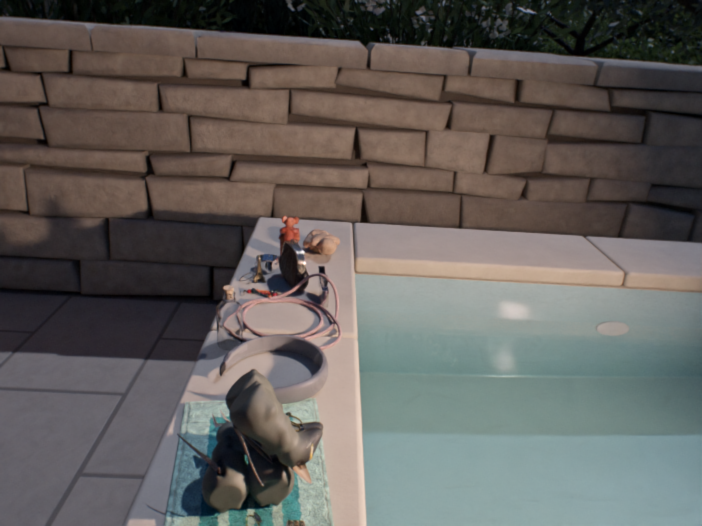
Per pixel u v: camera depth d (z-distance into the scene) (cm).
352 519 57.6
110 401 152.3
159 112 182.2
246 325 91.8
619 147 187.8
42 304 199.2
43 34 170.5
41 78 179.3
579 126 184.7
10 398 150.8
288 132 184.7
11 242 198.6
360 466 64.8
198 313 201.0
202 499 58.2
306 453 55.9
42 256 201.2
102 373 163.7
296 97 180.1
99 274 203.8
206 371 80.0
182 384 161.4
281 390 72.5
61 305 199.9
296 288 102.6
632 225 198.8
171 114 182.0
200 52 172.5
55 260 203.5
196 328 191.2
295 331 92.4
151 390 157.9
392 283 126.3
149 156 192.8
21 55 174.2
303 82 178.1
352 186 191.4
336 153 187.5
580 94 180.1
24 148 185.5
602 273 126.1
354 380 80.4
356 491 61.1
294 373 81.0
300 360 84.2
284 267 107.9
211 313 201.6
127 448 136.3
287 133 184.8
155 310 200.7
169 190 191.2
